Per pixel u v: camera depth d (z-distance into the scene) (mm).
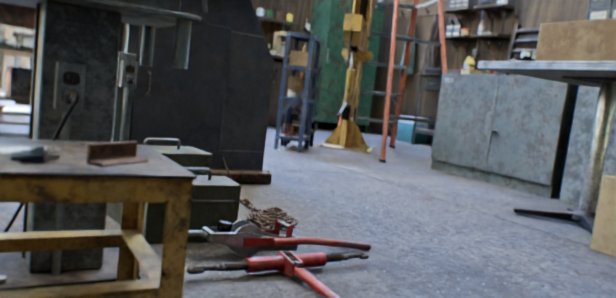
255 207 2049
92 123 1190
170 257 806
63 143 976
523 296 1439
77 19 1141
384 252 1701
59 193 714
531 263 1778
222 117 2531
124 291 783
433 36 6774
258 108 2634
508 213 2647
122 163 824
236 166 2619
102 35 1172
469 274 1576
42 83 1125
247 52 2556
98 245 1063
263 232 1569
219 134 2537
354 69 4964
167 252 802
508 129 3578
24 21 4485
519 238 2126
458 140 3945
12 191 685
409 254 1712
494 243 1994
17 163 738
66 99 1078
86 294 757
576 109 3165
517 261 1782
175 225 802
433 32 6771
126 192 758
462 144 3911
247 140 2629
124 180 755
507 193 3333
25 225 1254
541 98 3379
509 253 1874
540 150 3369
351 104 4677
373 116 7936
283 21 6909
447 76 4066
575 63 2153
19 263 1226
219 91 2503
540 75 2648
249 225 1478
